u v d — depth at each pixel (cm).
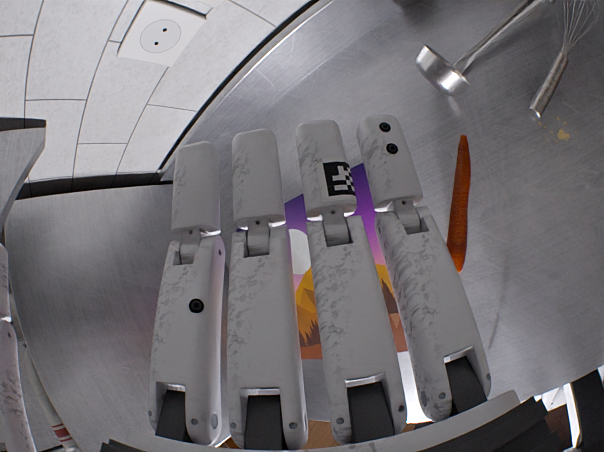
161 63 23.9
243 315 5.0
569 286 19.1
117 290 35.3
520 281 23.8
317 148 6.9
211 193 7.0
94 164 35.0
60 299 26.0
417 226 6.3
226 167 50.5
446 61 24.2
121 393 27.5
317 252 5.9
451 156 27.6
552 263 20.8
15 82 10.8
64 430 17.7
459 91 22.2
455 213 26.5
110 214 38.9
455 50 23.8
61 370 21.1
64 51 13.5
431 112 27.9
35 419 28.9
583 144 15.9
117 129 31.4
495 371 25.8
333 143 6.9
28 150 17.0
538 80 18.0
